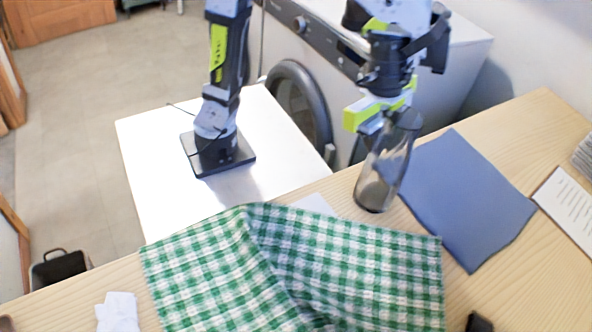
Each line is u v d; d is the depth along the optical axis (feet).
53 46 8.886
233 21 1.680
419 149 2.552
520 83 4.075
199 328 1.558
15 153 5.982
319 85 4.102
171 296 1.648
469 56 3.913
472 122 2.917
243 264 1.790
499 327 1.666
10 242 4.102
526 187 2.433
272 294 1.650
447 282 1.846
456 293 1.801
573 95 3.454
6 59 6.156
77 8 8.953
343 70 3.588
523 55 3.886
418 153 2.522
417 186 2.304
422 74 3.641
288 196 2.161
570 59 3.332
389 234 2.025
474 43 3.771
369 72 1.622
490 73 4.441
